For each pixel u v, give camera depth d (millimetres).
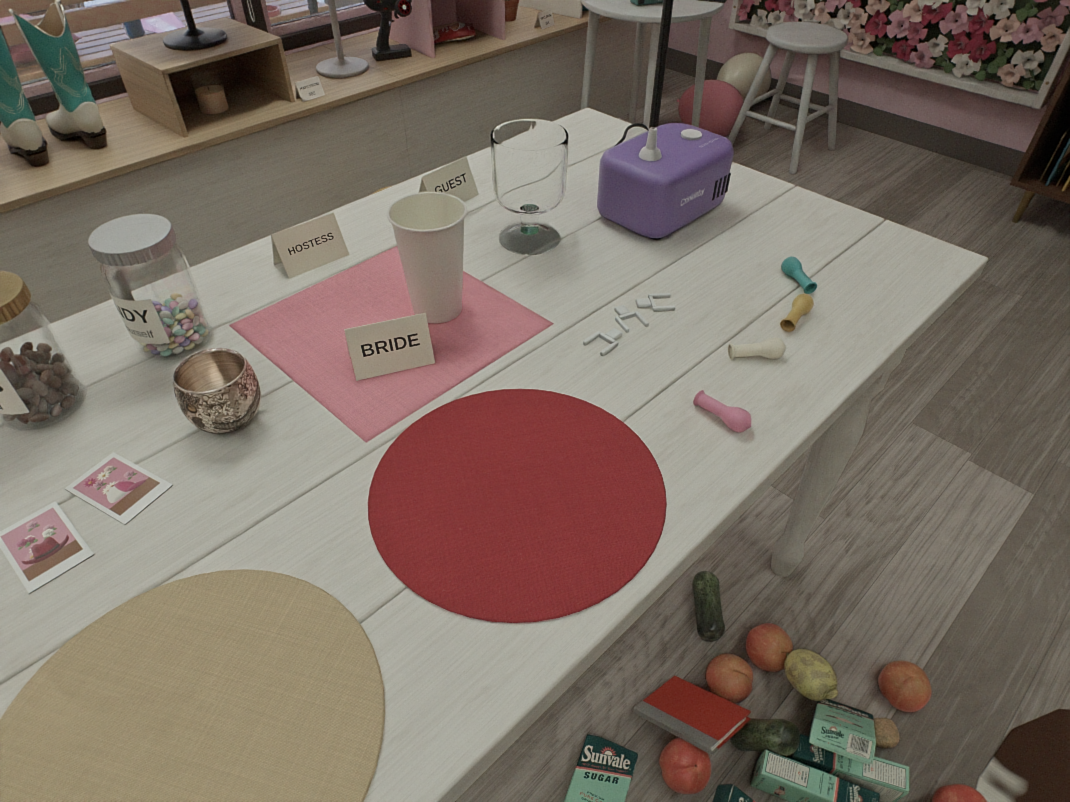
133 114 2096
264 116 2088
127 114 2096
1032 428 1803
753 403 775
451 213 842
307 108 2135
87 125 1864
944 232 2500
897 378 1940
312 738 514
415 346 806
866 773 1122
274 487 688
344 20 2617
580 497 676
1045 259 2376
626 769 1174
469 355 832
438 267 814
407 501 671
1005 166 2809
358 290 926
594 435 735
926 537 1560
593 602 595
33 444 728
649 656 1358
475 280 944
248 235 2215
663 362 825
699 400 759
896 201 2662
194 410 692
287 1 2988
